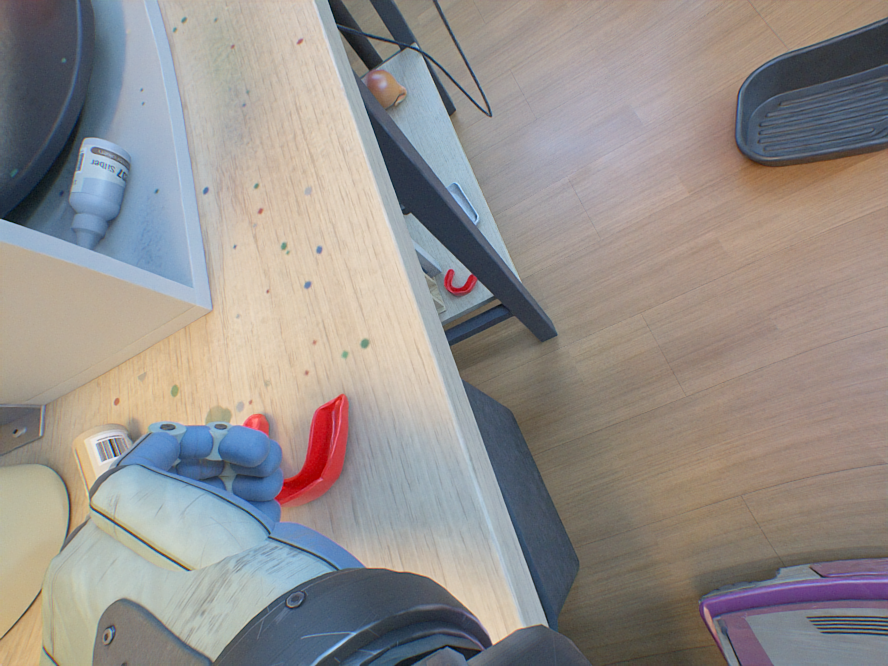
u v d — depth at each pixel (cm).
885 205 92.1
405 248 27.2
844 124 97.5
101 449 27.8
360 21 162.8
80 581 12.4
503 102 131.3
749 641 59.3
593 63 123.3
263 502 19.7
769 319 93.7
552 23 131.4
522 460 93.0
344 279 26.9
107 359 31.6
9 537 28.3
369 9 162.4
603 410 101.4
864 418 85.2
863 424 85.0
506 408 104.5
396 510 22.2
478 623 10.1
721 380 94.2
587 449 100.7
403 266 25.6
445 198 53.4
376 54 140.9
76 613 12.3
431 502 21.7
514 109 129.3
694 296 100.0
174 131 35.1
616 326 104.6
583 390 104.0
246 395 27.6
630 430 98.4
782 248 95.9
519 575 20.7
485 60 137.4
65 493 30.9
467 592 20.1
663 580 89.8
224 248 31.5
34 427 33.8
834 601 66.0
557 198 117.8
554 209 117.4
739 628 63.3
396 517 22.1
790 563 84.0
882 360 86.3
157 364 31.2
